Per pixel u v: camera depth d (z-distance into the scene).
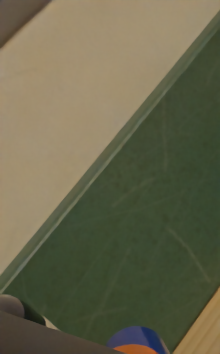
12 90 0.361
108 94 0.383
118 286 0.365
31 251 0.348
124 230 0.367
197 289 0.385
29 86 0.364
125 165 0.368
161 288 0.376
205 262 0.387
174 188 0.380
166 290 0.377
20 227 0.362
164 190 0.377
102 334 0.361
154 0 0.395
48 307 0.350
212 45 0.391
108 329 0.363
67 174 0.373
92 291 0.359
